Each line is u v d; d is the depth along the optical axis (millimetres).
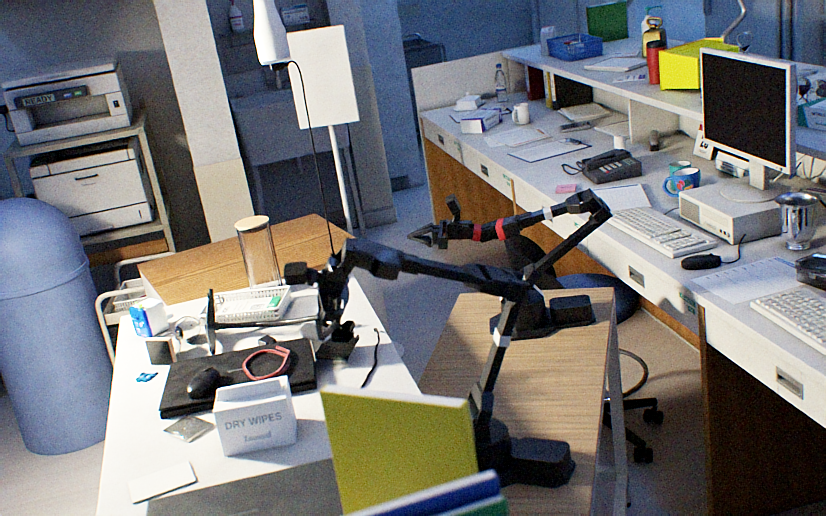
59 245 3784
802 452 2885
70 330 3857
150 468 2012
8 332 3789
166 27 4172
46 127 4180
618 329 4269
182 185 4925
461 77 5512
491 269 1924
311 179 6213
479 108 5340
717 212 2959
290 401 2050
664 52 3862
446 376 2458
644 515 3023
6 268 3686
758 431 2819
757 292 2582
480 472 1988
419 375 4148
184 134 4845
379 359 2328
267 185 6154
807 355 2229
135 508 1878
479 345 2597
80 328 3891
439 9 10280
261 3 2600
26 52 4549
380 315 3521
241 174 4444
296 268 1864
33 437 3985
